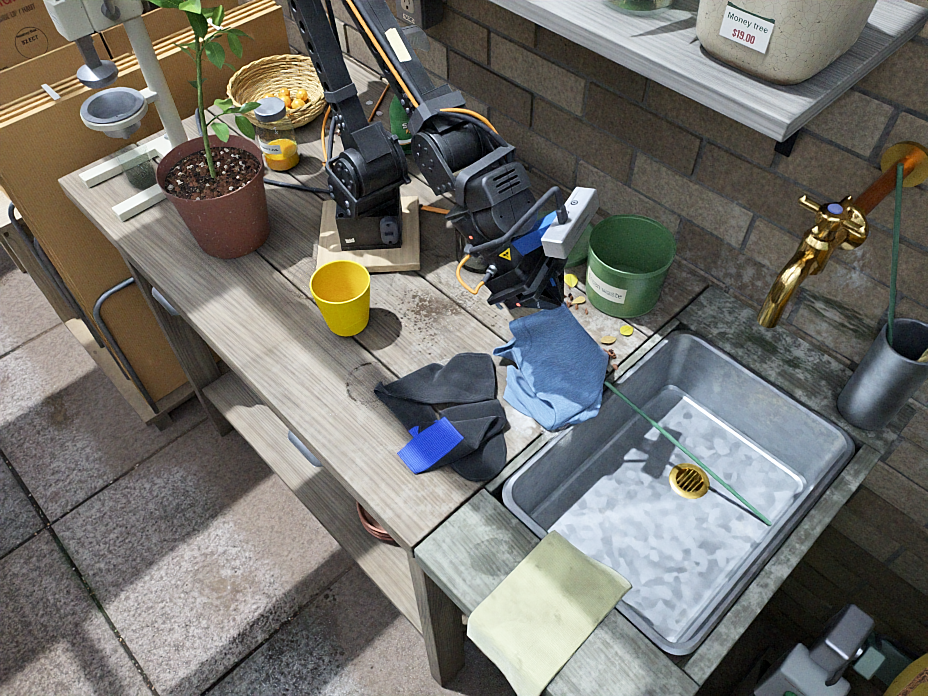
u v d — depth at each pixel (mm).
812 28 599
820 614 1481
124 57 1389
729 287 1168
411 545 878
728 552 985
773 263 1066
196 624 1663
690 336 1070
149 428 1991
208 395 1786
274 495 1860
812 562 1402
